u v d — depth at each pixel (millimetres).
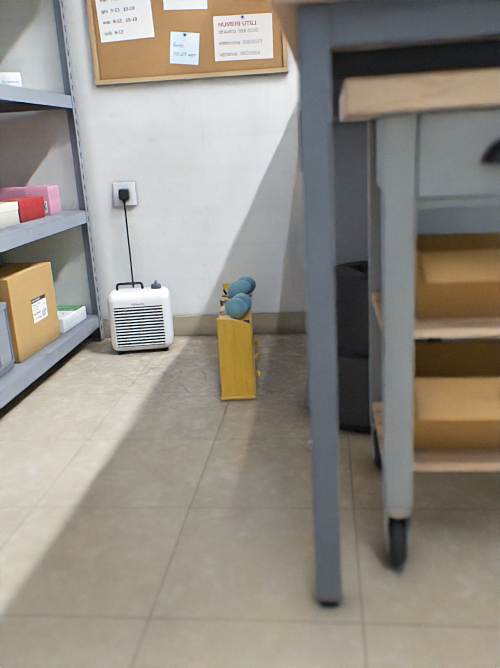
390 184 959
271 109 2378
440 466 1120
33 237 2049
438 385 1112
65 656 995
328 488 1003
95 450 1669
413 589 1095
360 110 914
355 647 979
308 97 856
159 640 1015
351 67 1332
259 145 2416
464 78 890
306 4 827
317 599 1058
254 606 1076
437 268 1040
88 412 1915
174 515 1354
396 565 1158
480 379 1114
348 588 1106
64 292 2648
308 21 832
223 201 2484
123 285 2614
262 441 1664
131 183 2491
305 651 976
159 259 2571
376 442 1452
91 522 1347
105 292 2630
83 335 2440
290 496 1400
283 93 2360
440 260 1057
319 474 998
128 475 1531
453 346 1314
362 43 838
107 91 2421
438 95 899
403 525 1120
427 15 821
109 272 2606
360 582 1119
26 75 2436
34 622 1071
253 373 1926
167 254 2562
